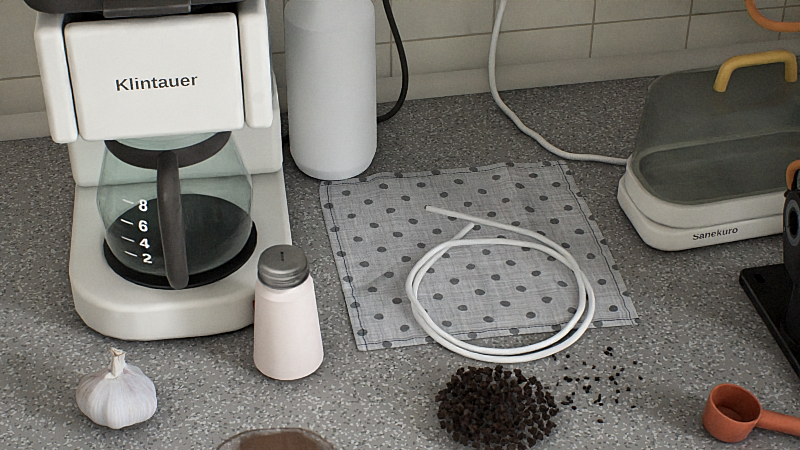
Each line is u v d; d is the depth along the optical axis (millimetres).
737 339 1175
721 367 1148
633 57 1510
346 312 1203
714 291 1225
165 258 1088
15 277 1239
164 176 1065
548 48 1486
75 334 1179
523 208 1316
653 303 1212
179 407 1110
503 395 1122
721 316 1199
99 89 1021
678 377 1138
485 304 1210
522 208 1316
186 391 1125
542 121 1442
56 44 995
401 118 1446
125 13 965
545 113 1454
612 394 1123
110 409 1061
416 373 1142
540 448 1076
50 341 1172
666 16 1490
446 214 1308
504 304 1209
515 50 1480
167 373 1142
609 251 1269
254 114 1052
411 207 1321
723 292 1224
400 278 1237
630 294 1222
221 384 1132
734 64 1212
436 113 1453
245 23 1006
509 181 1349
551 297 1215
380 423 1097
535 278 1237
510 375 1140
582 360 1155
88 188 1271
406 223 1301
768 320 1182
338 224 1300
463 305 1209
